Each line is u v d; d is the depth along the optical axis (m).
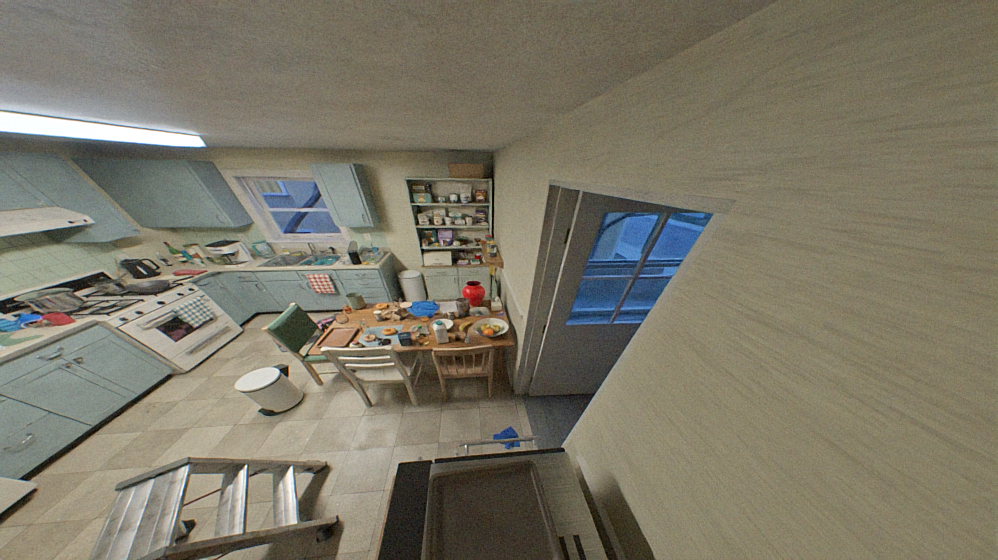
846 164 0.218
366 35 0.338
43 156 1.810
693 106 0.356
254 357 2.568
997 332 0.160
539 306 1.431
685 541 0.421
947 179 0.173
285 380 1.944
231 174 2.546
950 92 0.170
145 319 2.035
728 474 0.340
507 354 2.477
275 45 0.370
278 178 2.729
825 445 0.243
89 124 1.047
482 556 0.462
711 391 0.357
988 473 0.166
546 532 0.494
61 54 0.413
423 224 2.875
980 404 0.167
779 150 0.264
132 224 2.269
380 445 1.772
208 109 0.800
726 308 0.329
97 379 1.807
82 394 1.739
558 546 0.467
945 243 0.175
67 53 0.409
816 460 0.250
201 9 0.288
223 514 1.051
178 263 2.769
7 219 1.613
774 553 0.292
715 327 0.345
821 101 0.231
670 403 0.434
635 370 0.523
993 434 0.163
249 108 0.777
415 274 3.353
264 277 2.835
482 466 0.604
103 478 1.560
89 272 2.146
